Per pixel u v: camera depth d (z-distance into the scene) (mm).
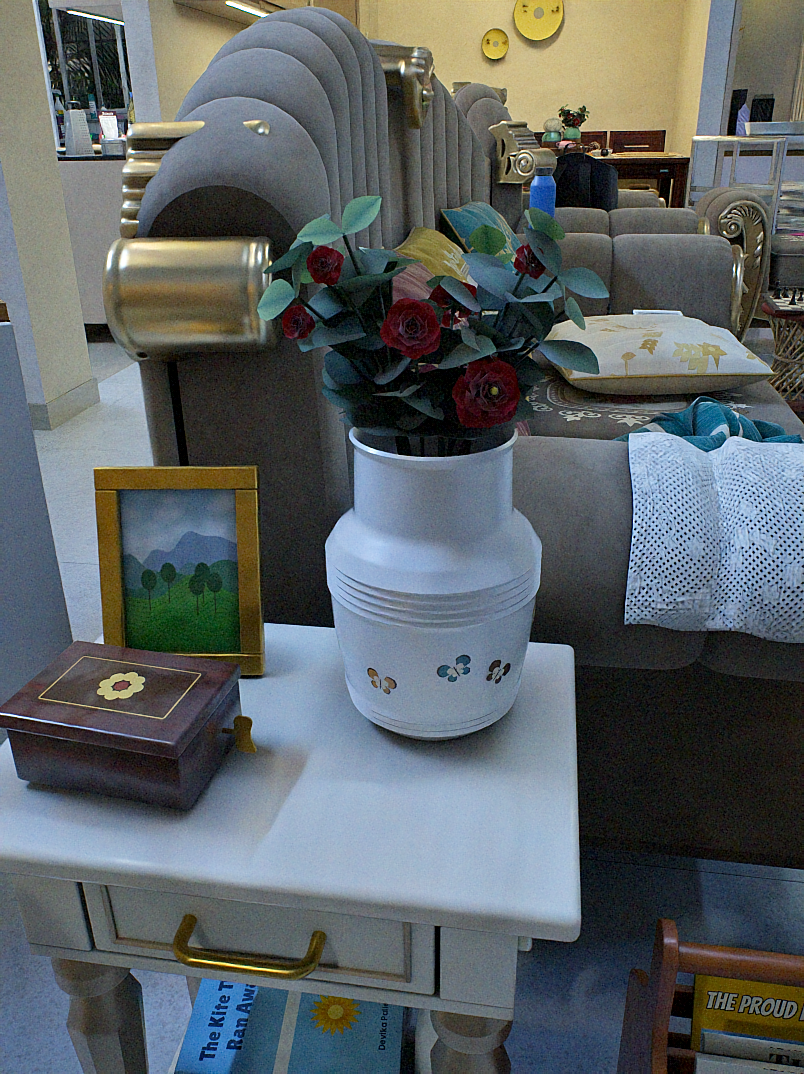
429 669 596
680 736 1022
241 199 735
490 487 576
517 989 1097
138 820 581
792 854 1027
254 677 730
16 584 1169
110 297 710
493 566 578
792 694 977
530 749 641
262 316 564
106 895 606
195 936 612
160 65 3892
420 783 609
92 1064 697
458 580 569
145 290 708
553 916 508
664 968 654
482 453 560
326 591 888
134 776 577
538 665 739
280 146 769
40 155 3027
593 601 782
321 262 526
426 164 1849
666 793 1041
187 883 542
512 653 617
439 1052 653
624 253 2360
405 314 525
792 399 3160
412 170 1719
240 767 627
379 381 568
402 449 595
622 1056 854
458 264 1588
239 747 619
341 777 616
